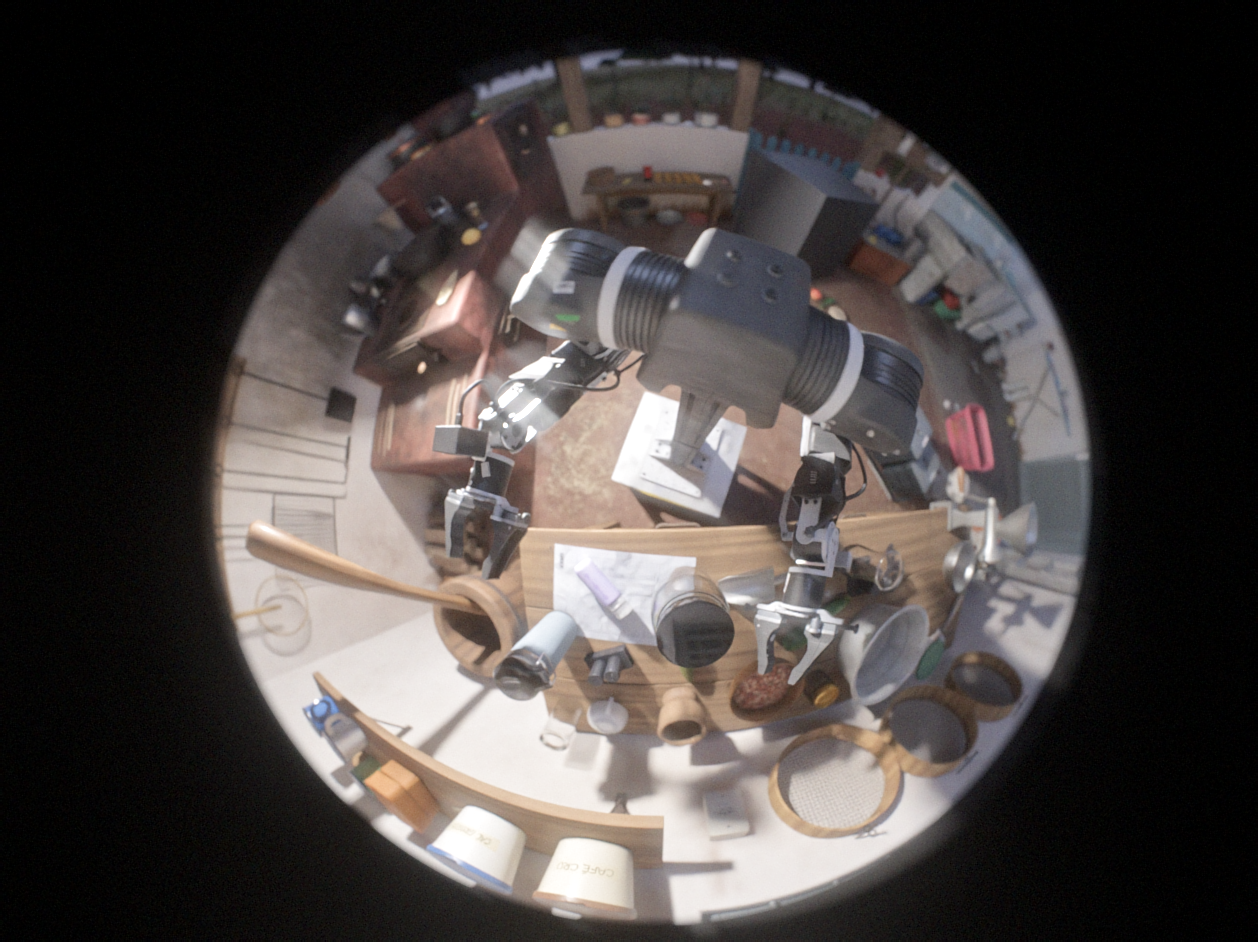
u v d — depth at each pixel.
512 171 0.566
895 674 0.419
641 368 0.248
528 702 0.652
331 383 0.549
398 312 0.652
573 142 0.737
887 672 0.445
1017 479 1.243
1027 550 0.225
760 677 0.493
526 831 0.149
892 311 1.406
